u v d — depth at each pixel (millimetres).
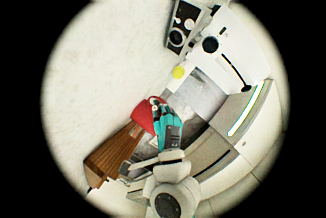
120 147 143
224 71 123
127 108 139
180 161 86
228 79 130
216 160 362
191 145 625
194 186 59
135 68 74
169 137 103
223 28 67
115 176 82
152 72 126
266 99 196
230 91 151
